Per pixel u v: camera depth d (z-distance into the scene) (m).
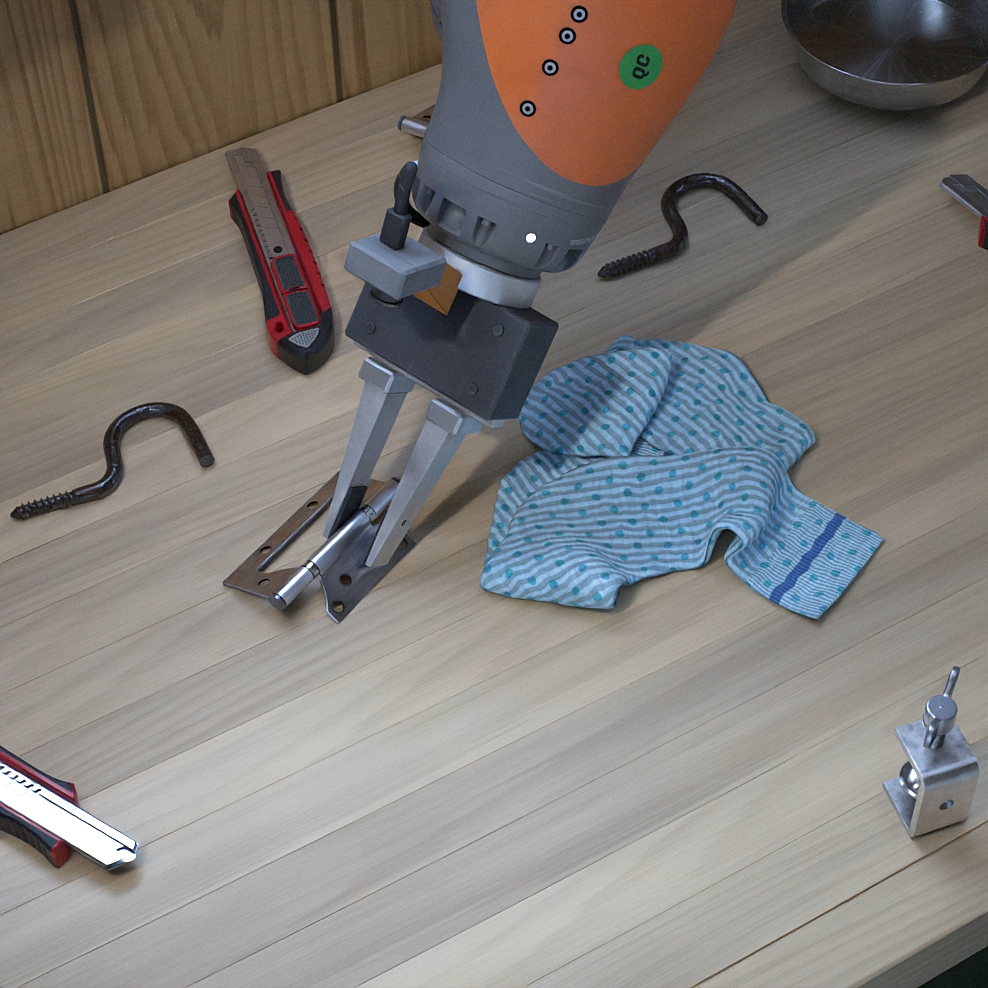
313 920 1.110
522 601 1.236
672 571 1.248
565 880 1.123
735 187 1.435
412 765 1.169
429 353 1.199
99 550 1.263
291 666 1.210
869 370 1.344
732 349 1.356
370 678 1.204
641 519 1.264
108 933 1.107
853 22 1.537
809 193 1.444
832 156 1.467
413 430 1.318
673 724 1.183
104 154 1.435
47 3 1.334
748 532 1.224
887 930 1.102
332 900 1.118
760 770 1.163
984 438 1.308
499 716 1.188
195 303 1.388
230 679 1.205
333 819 1.148
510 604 1.235
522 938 1.103
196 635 1.224
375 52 1.498
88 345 1.366
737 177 1.455
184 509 1.282
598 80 1.109
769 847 1.134
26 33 1.340
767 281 1.393
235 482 1.294
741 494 1.247
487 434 1.315
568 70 1.105
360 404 1.230
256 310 1.383
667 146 1.475
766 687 1.197
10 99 1.367
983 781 1.156
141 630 1.227
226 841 1.140
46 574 1.253
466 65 1.135
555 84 1.109
